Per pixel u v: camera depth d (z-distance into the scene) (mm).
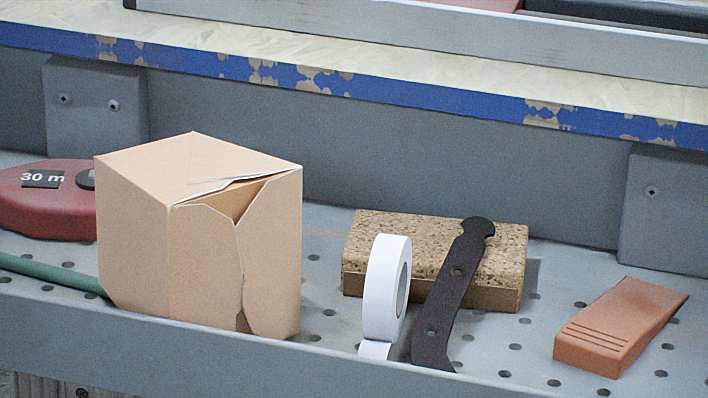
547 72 1062
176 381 936
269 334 973
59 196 1081
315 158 1126
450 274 1002
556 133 1067
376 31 1089
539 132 1070
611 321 992
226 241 925
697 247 1054
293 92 1107
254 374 918
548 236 1103
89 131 1144
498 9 1073
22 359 961
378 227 1052
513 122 1074
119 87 1121
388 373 892
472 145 1088
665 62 1045
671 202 1045
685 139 1011
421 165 1105
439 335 968
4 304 946
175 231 906
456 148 1092
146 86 1133
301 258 1073
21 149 1191
